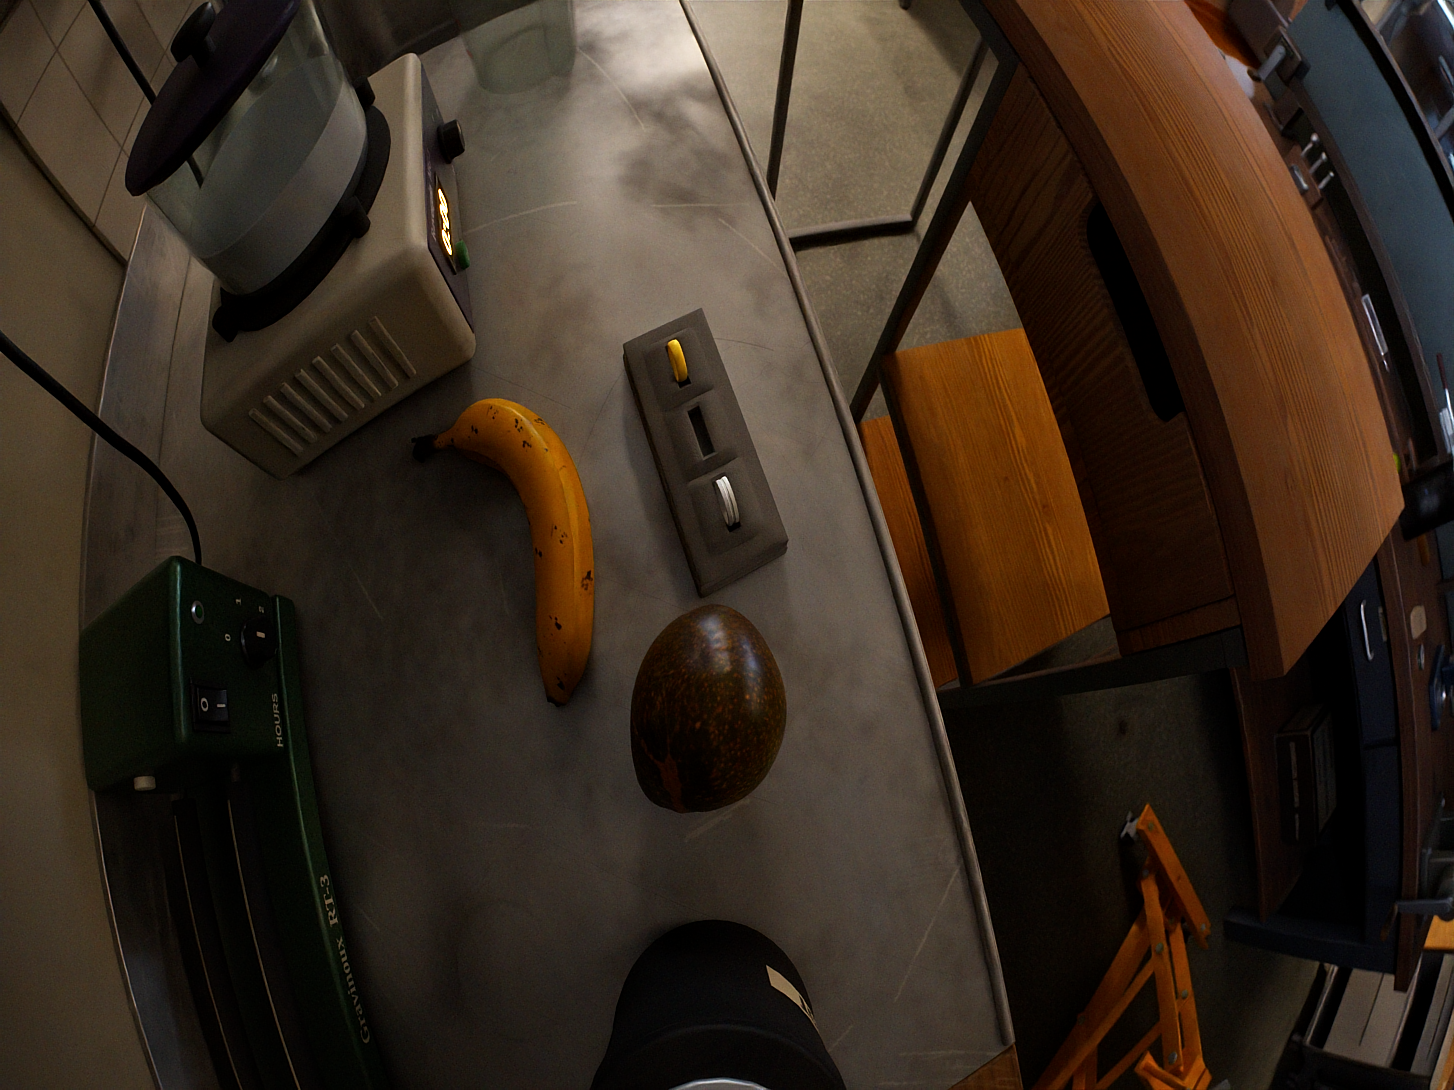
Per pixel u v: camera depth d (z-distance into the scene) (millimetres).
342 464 309
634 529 317
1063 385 449
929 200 1491
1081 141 340
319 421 269
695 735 218
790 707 306
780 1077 164
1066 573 794
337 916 246
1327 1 433
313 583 294
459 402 323
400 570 301
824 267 1406
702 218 360
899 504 1026
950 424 821
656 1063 162
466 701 292
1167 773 1233
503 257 345
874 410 1339
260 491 300
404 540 304
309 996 219
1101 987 1068
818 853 293
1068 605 785
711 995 195
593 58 388
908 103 1575
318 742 276
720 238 358
